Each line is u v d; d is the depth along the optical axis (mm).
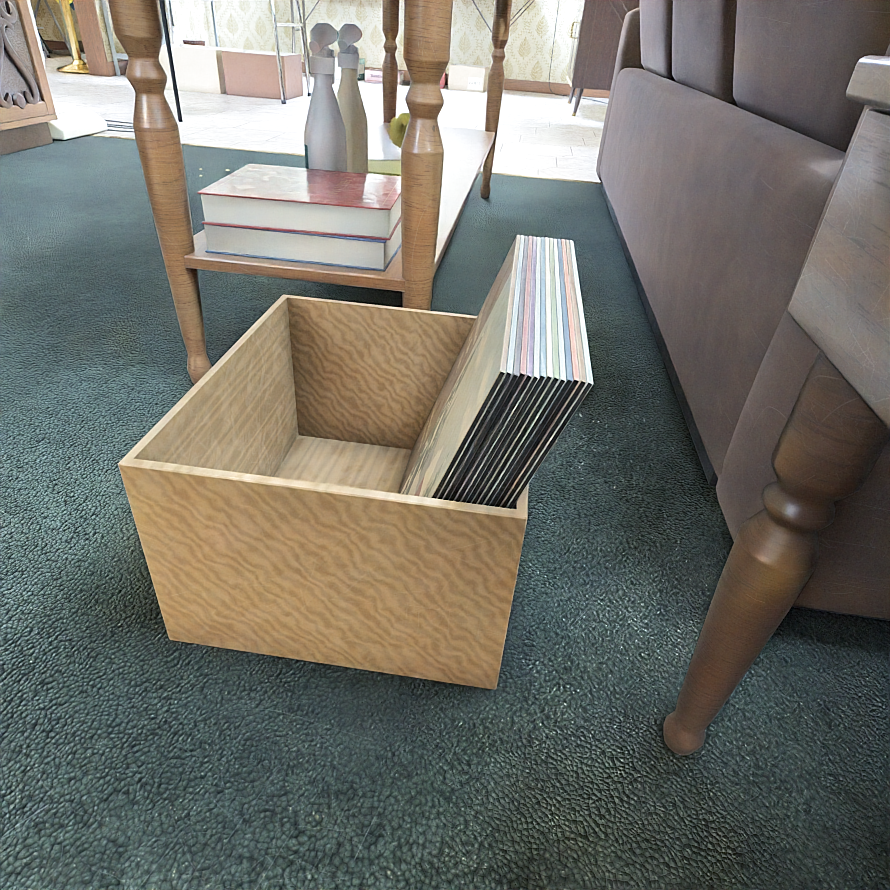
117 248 1429
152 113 730
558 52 5401
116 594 604
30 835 427
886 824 470
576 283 533
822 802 481
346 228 808
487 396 402
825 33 633
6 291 1187
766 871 438
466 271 1453
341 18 5468
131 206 1722
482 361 493
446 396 664
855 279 276
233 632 546
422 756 491
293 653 551
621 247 1699
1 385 906
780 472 351
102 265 1334
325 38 884
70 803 446
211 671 541
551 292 512
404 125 1419
